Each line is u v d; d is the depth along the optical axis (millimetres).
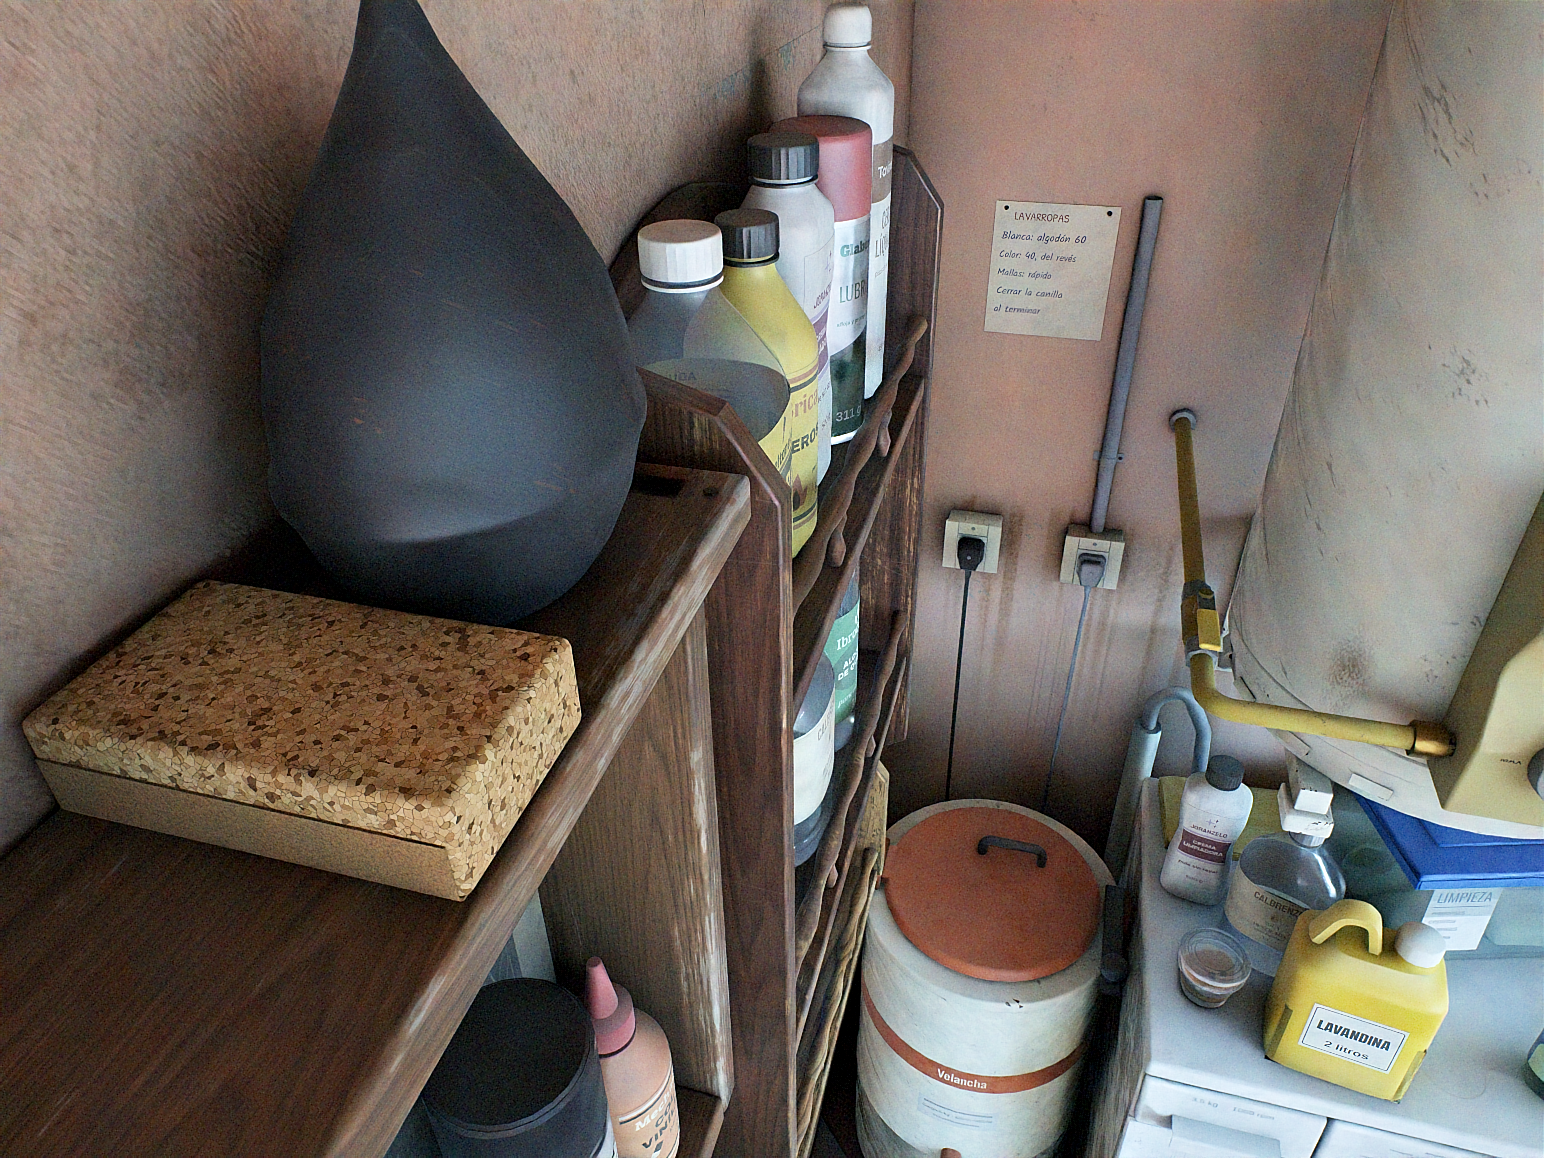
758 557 431
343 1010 213
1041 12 1218
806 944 666
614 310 302
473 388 257
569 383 277
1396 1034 1052
